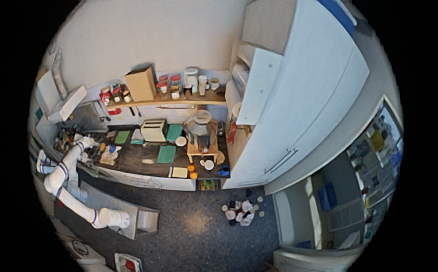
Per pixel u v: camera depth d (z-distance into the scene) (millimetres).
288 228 1233
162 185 1285
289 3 137
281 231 1215
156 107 1063
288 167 1089
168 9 412
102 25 289
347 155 1201
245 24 510
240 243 1145
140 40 546
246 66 480
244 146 677
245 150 688
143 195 1478
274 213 1447
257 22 365
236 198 1631
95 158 878
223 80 902
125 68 688
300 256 533
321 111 445
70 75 423
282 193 1677
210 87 931
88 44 337
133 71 633
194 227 1287
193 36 607
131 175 1021
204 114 758
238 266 869
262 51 256
